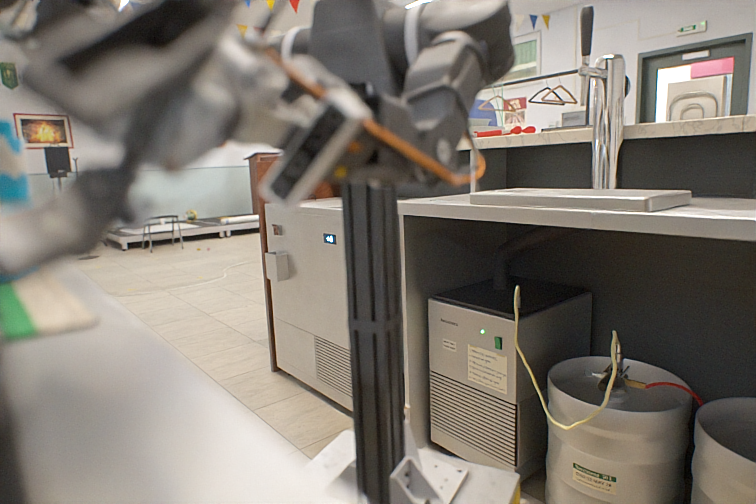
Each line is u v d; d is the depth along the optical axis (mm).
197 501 148
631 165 1560
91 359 268
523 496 1508
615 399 1351
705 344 1464
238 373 2521
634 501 1244
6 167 448
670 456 1226
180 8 196
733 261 1380
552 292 1651
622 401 1349
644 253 1566
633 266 1599
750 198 1221
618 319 1662
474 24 550
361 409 765
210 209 9108
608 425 1228
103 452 177
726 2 5188
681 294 1498
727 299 1404
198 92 236
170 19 198
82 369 255
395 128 411
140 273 5203
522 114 7289
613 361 1264
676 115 1478
